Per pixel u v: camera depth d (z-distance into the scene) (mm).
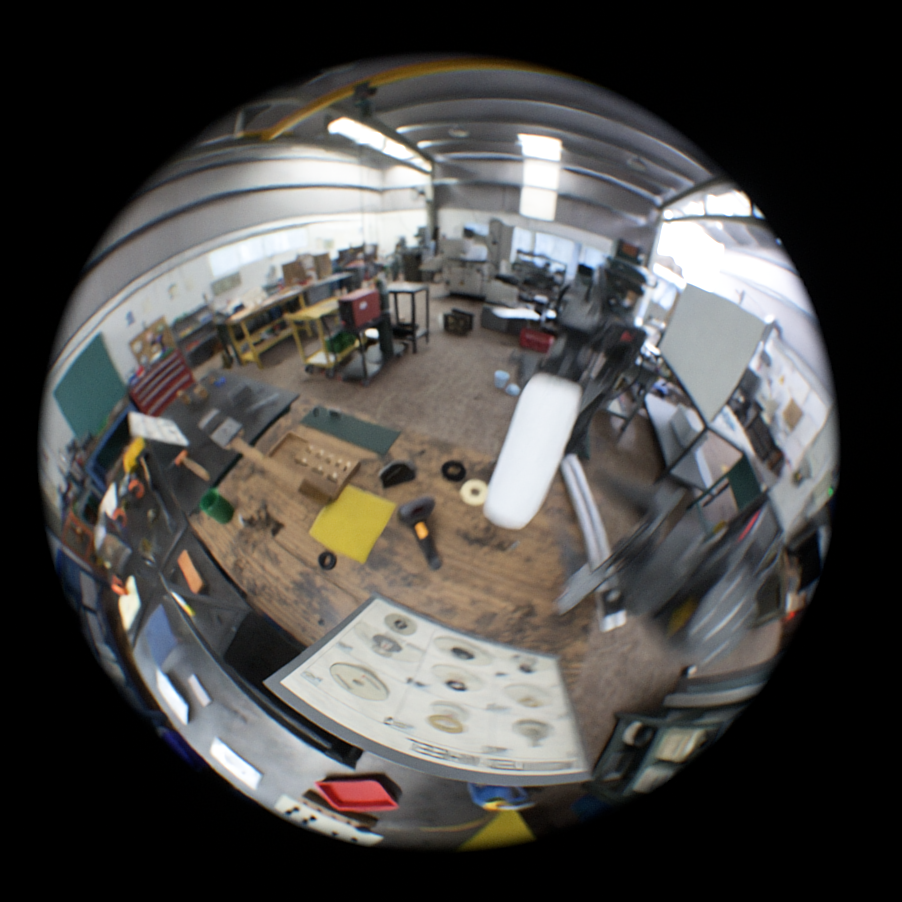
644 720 325
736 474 895
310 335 3339
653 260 3528
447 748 135
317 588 460
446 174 4256
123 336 1204
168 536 466
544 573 501
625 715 464
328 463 661
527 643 394
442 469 685
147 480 572
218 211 1675
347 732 128
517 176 3691
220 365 2964
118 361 1280
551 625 416
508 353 2932
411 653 315
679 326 1372
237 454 704
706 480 1365
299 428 793
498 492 280
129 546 361
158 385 1190
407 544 549
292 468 644
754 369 1839
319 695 168
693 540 84
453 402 2195
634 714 449
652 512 167
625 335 378
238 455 710
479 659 337
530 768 93
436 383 2391
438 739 149
